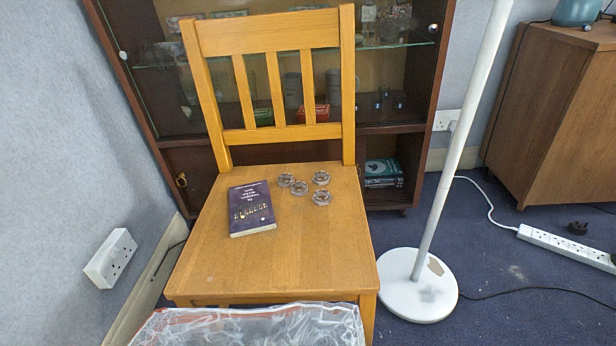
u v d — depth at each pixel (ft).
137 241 3.137
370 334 2.109
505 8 1.371
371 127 3.195
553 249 3.448
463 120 1.801
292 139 2.648
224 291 1.761
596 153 3.231
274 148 3.406
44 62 2.198
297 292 1.730
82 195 2.469
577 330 2.741
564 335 2.716
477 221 3.944
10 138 1.930
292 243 2.024
